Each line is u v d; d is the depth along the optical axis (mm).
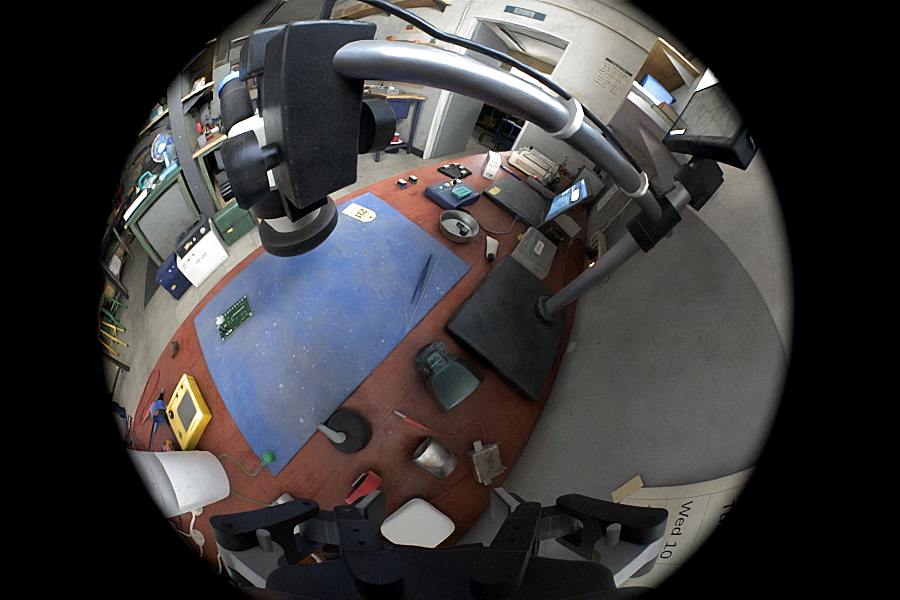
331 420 190
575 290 316
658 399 129
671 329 161
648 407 137
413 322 350
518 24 484
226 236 897
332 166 90
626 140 369
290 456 185
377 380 290
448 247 463
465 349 357
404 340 333
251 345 236
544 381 332
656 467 75
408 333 341
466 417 299
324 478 190
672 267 200
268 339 253
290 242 159
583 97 826
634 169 110
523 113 76
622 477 103
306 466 189
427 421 281
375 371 295
